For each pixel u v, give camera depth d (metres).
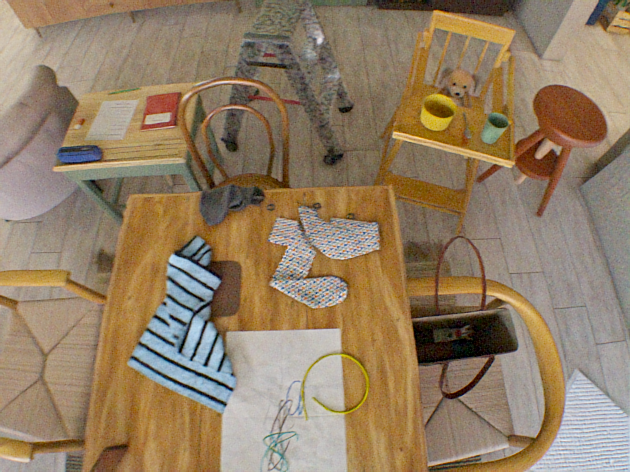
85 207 1.957
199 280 0.952
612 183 1.769
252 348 0.894
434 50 2.550
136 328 0.913
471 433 1.076
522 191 2.005
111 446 0.730
